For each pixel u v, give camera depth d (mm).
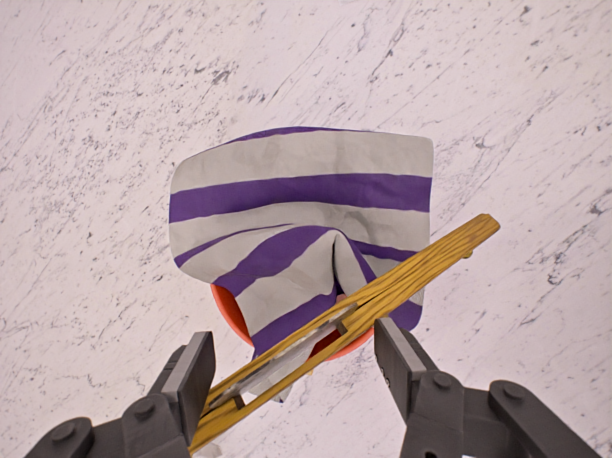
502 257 260
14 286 382
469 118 264
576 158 247
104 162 349
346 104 287
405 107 276
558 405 253
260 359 124
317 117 294
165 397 87
